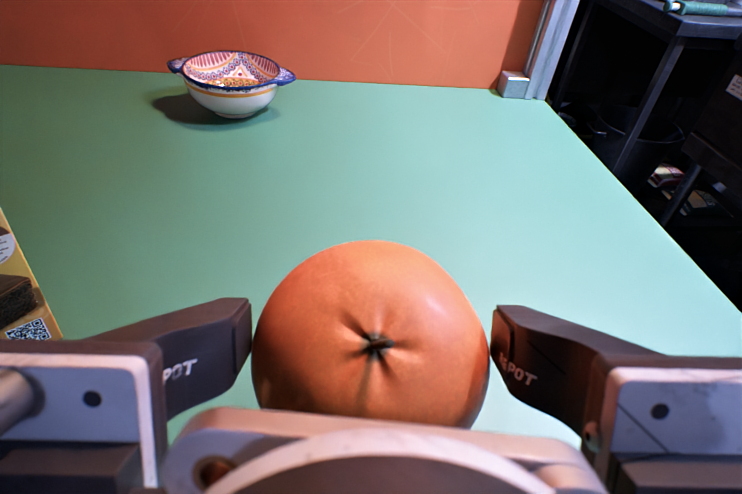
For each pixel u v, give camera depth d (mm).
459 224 560
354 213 554
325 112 742
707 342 459
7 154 570
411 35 805
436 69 849
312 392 127
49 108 662
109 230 489
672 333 463
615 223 596
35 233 474
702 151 1215
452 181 629
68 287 427
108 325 401
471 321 141
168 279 447
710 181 2017
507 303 470
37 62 755
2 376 73
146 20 737
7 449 75
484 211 585
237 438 58
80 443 77
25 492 71
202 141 639
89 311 410
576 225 583
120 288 433
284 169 609
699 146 1223
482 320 450
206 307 139
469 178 640
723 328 476
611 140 1509
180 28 750
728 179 1146
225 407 63
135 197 534
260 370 138
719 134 1176
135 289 434
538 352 128
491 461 52
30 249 457
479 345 140
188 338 122
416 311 133
